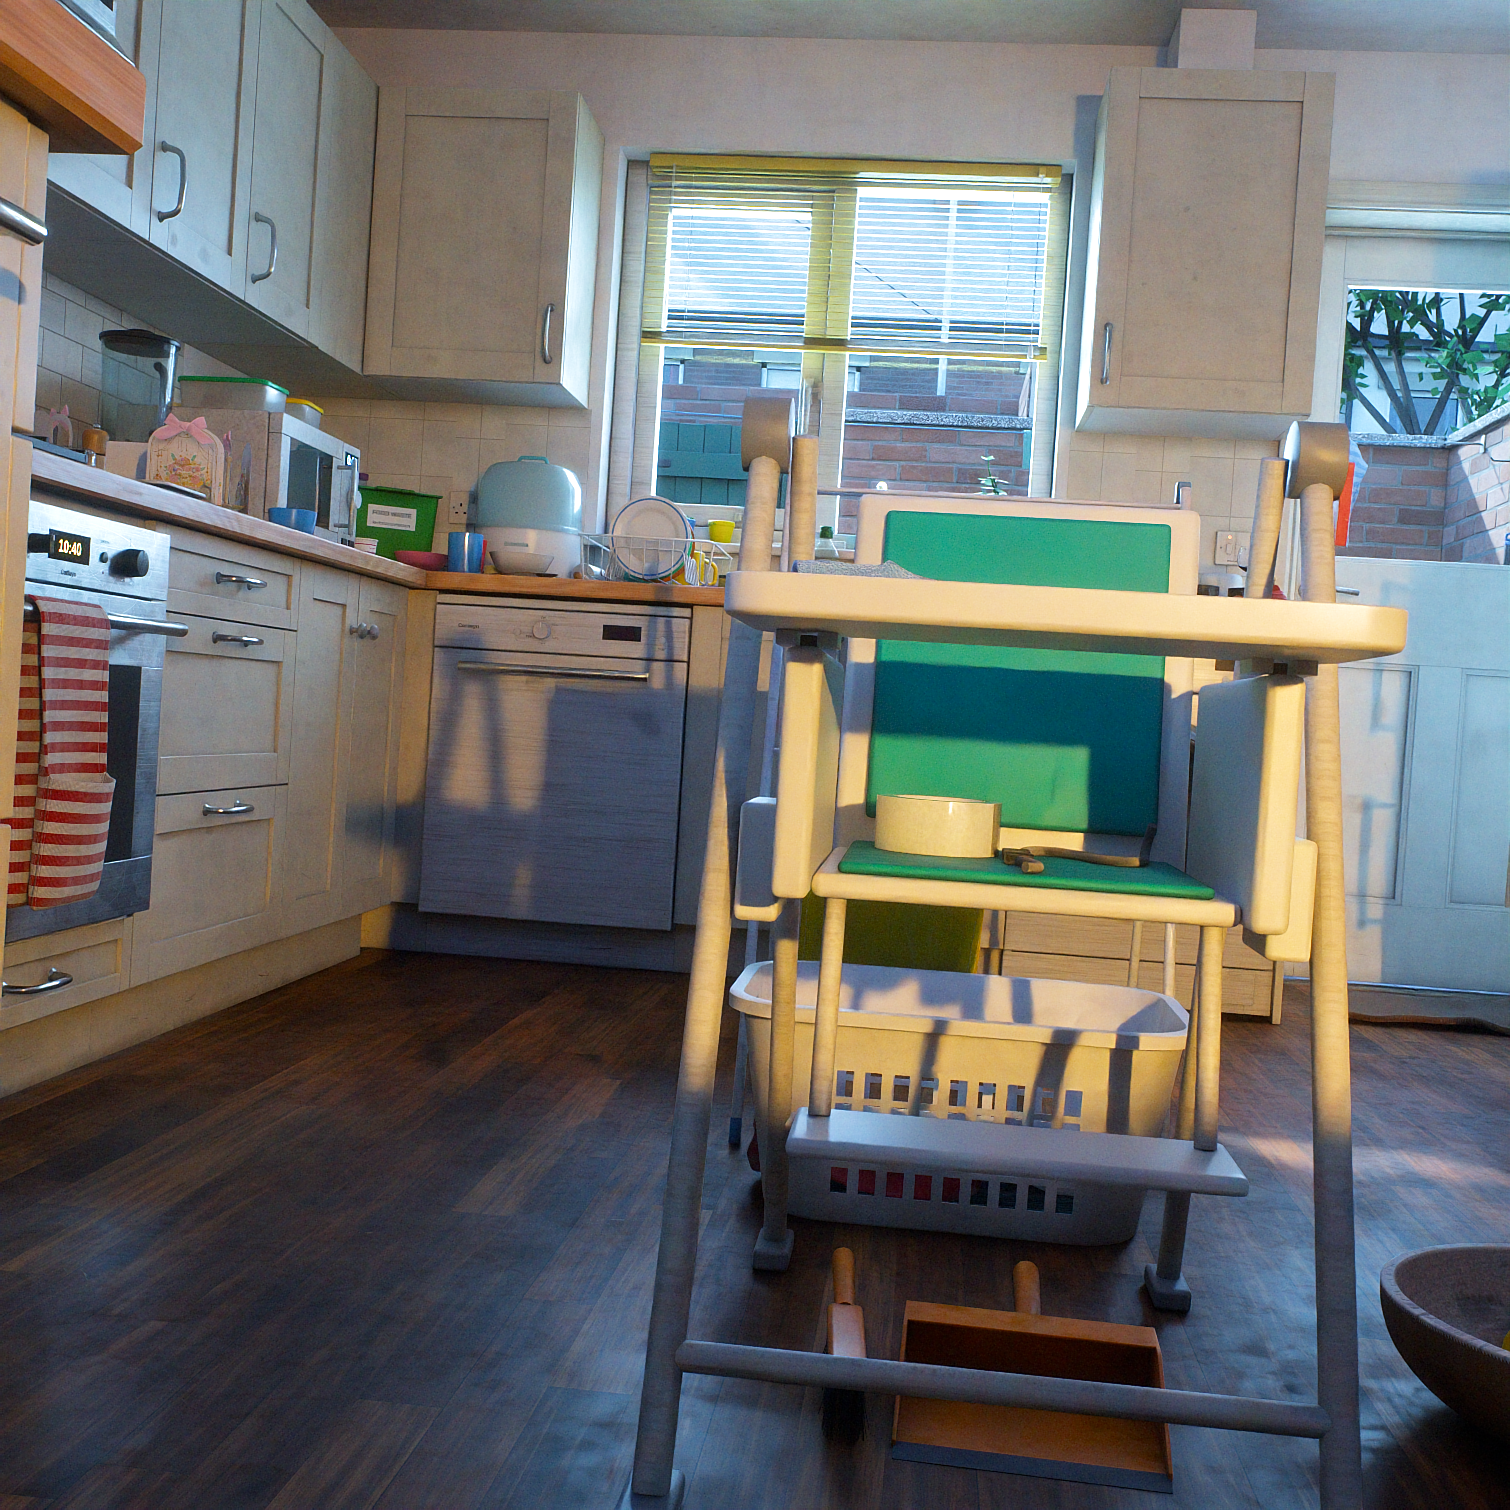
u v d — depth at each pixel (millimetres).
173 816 2693
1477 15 3938
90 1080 2482
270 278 3552
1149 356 3901
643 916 3791
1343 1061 1314
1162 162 3890
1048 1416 1474
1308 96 3847
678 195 4494
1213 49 3993
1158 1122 1988
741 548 1524
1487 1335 1630
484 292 4091
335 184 3867
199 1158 2113
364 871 3663
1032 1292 1611
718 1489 1303
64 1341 1509
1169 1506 1324
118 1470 1270
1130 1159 1230
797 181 4439
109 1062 2605
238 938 2985
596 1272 1784
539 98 4061
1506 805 4362
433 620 3854
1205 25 3994
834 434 4440
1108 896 1302
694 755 3797
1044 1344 1563
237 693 2929
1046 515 1639
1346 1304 1247
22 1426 1334
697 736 3795
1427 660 4358
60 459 2202
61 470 2206
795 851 1293
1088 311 4069
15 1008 2256
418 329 4110
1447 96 4160
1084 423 4143
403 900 3873
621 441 4499
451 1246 1838
